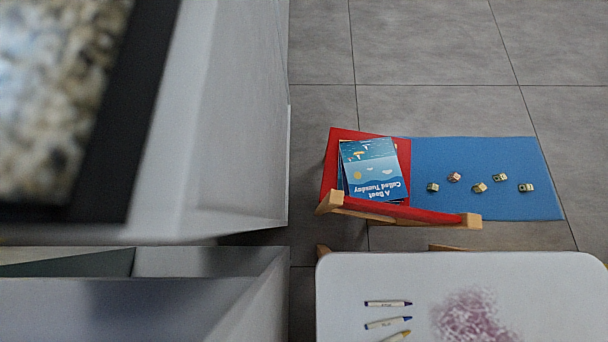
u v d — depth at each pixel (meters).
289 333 0.729
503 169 0.909
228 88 0.205
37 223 0.076
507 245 0.821
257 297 0.226
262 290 0.253
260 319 0.241
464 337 0.344
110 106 0.095
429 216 0.333
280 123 0.643
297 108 0.996
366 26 1.154
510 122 0.983
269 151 0.443
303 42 1.116
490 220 0.849
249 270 0.681
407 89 1.033
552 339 0.344
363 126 0.971
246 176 0.268
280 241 0.819
